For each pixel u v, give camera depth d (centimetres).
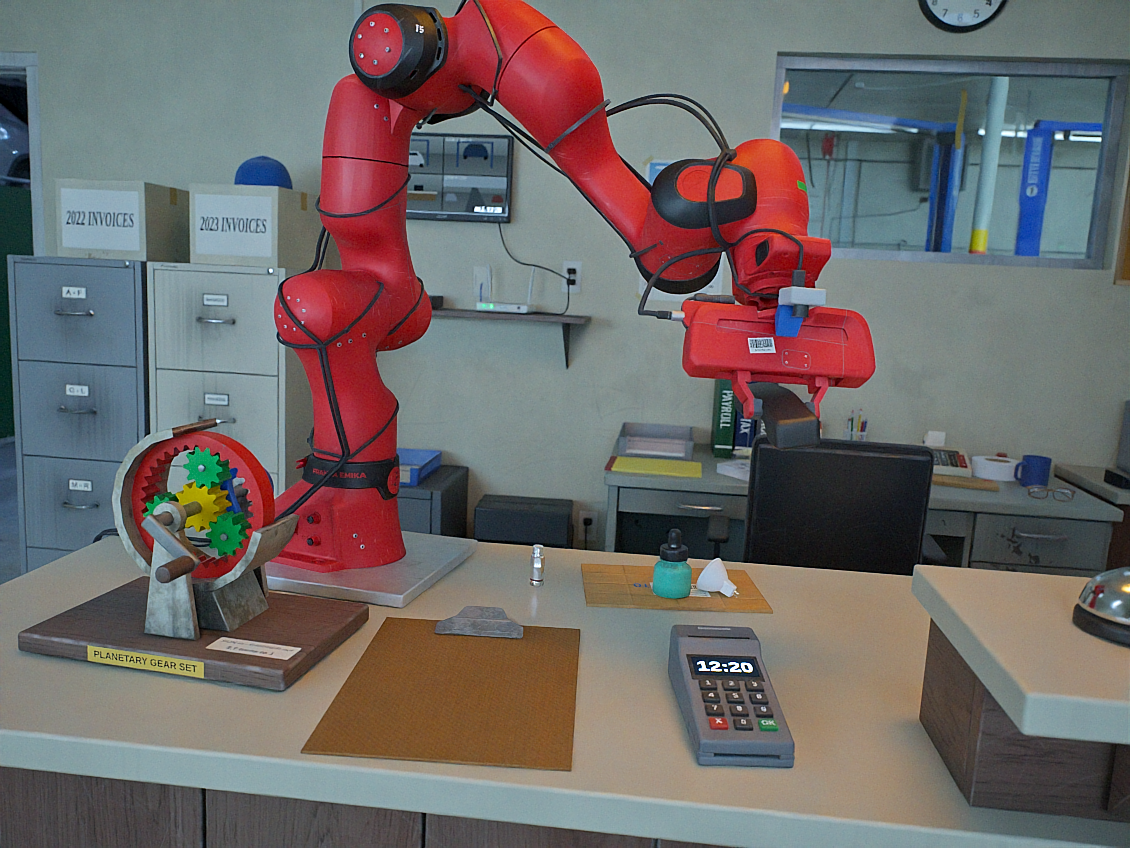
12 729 80.6
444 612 113.5
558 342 349.1
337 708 86.7
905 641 111.3
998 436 336.3
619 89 333.0
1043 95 1191.8
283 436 301.1
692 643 92.7
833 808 74.5
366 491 123.3
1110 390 329.6
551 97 104.6
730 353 95.8
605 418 351.4
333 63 342.9
